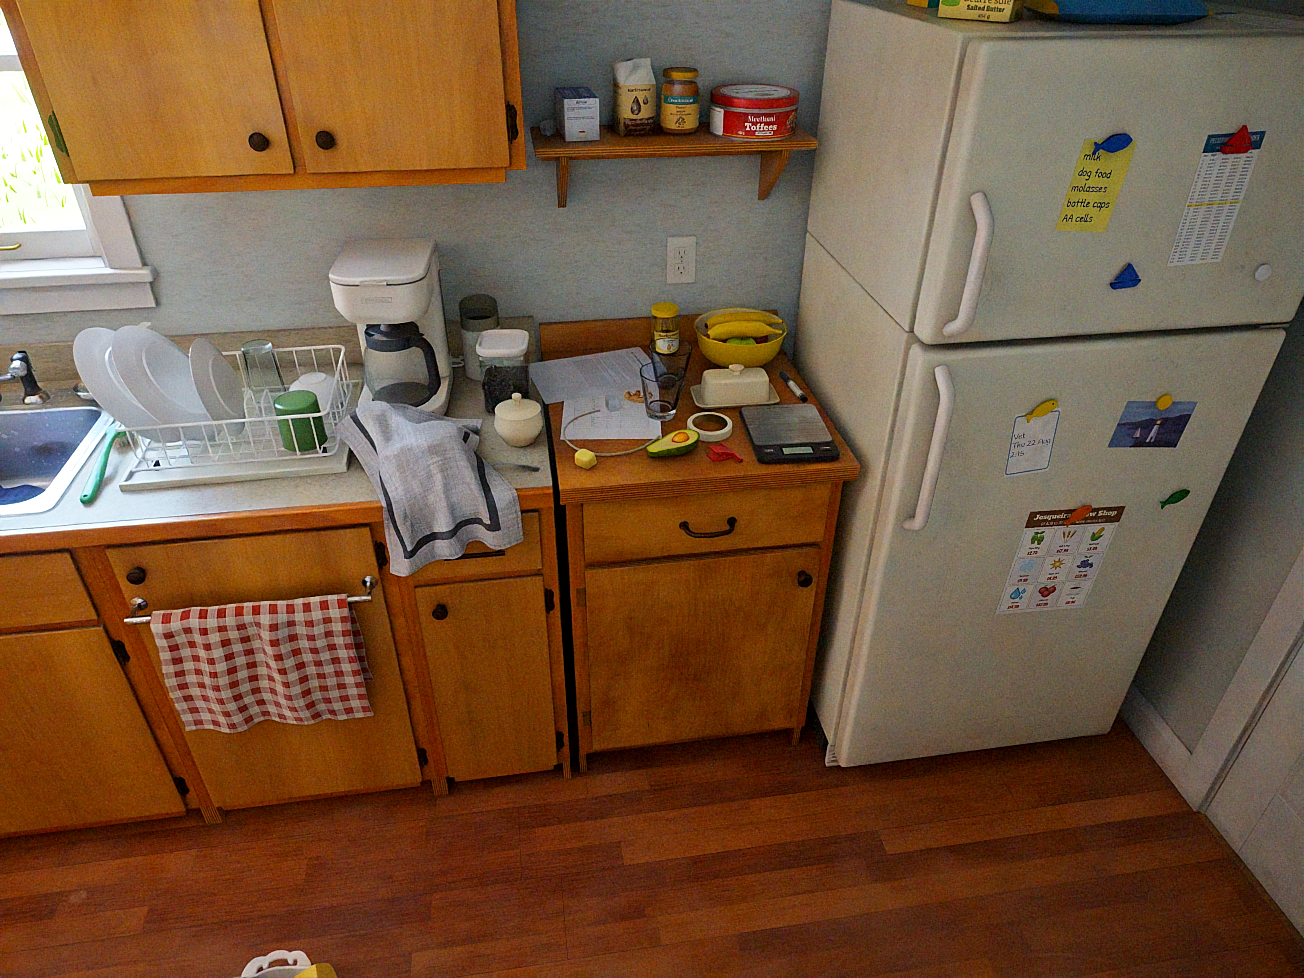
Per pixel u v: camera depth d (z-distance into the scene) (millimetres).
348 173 1585
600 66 1848
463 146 1579
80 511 1592
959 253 1405
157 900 1936
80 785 1915
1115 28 1352
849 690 1995
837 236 1840
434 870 2001
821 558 1927
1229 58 1299
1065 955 1852
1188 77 1305
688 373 2074
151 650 1744
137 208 1858
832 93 1803
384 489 1639
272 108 1498
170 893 1950
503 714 2001
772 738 2323
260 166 1545
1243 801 2011
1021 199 1371
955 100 1343
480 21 1475
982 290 1449
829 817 2125
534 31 1792
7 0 1368
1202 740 2100
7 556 1582
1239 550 1963
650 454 1733
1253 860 1997
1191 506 1803
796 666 2079
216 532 1594
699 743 2308
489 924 1897
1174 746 2203
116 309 1966
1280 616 1850
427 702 1959
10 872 1988
